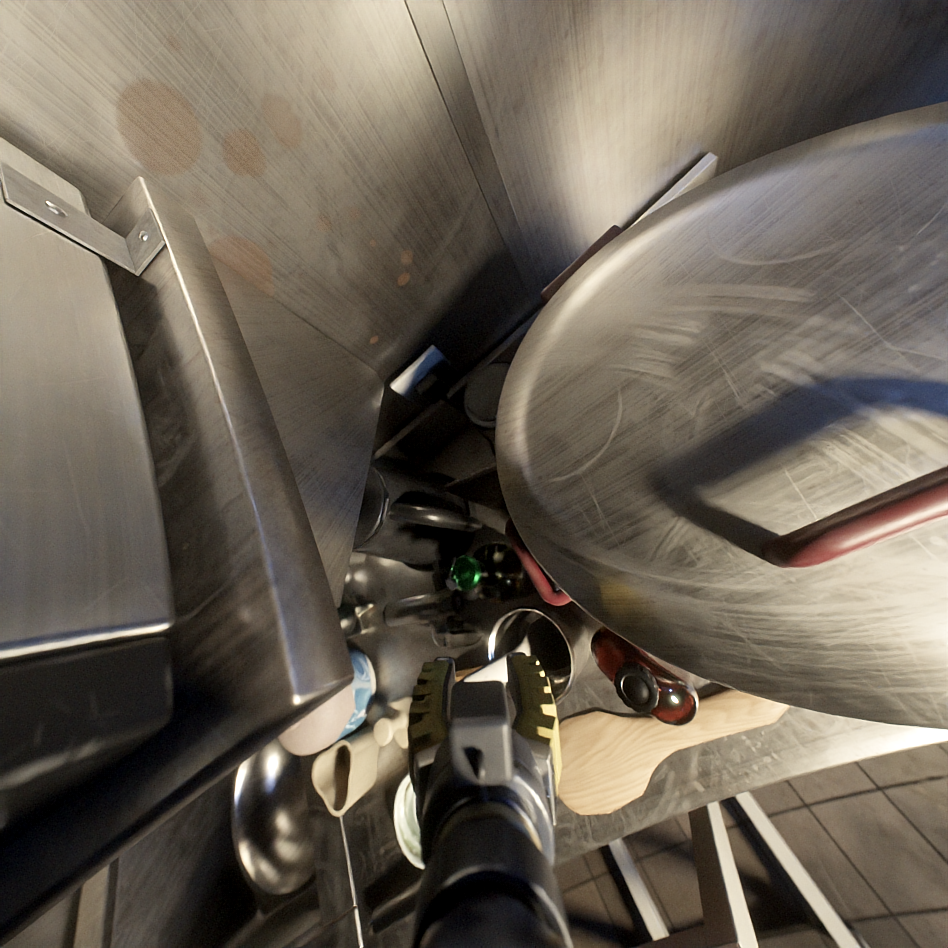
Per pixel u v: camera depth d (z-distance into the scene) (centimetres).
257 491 18.0
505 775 14.0
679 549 23.4
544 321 32.7
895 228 22.7
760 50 45.3
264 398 23.2
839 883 100.9
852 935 97.1
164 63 27.1
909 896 97.3
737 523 22.3
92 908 84.3
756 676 22.4
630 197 50.3
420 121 34.1
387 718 59.3
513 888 12.1
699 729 45.9
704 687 47.1
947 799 97.0
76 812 17.1
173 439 21.1
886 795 99.9
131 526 16.2
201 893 92.1
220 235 33.8
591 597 26.7
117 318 22.9
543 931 11.2
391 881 59.5
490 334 56.9
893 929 97.6
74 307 21.3
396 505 48.3
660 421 24.9
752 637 21.7
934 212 22.3
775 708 43.6
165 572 16.1
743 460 22.6
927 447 20.0
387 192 36.6
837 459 21.0
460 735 13.9
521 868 12.1
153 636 14.9
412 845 57.5
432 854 14.4
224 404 20.2
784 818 105.3
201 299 24.9
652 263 28.1
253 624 15.4
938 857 96.5
